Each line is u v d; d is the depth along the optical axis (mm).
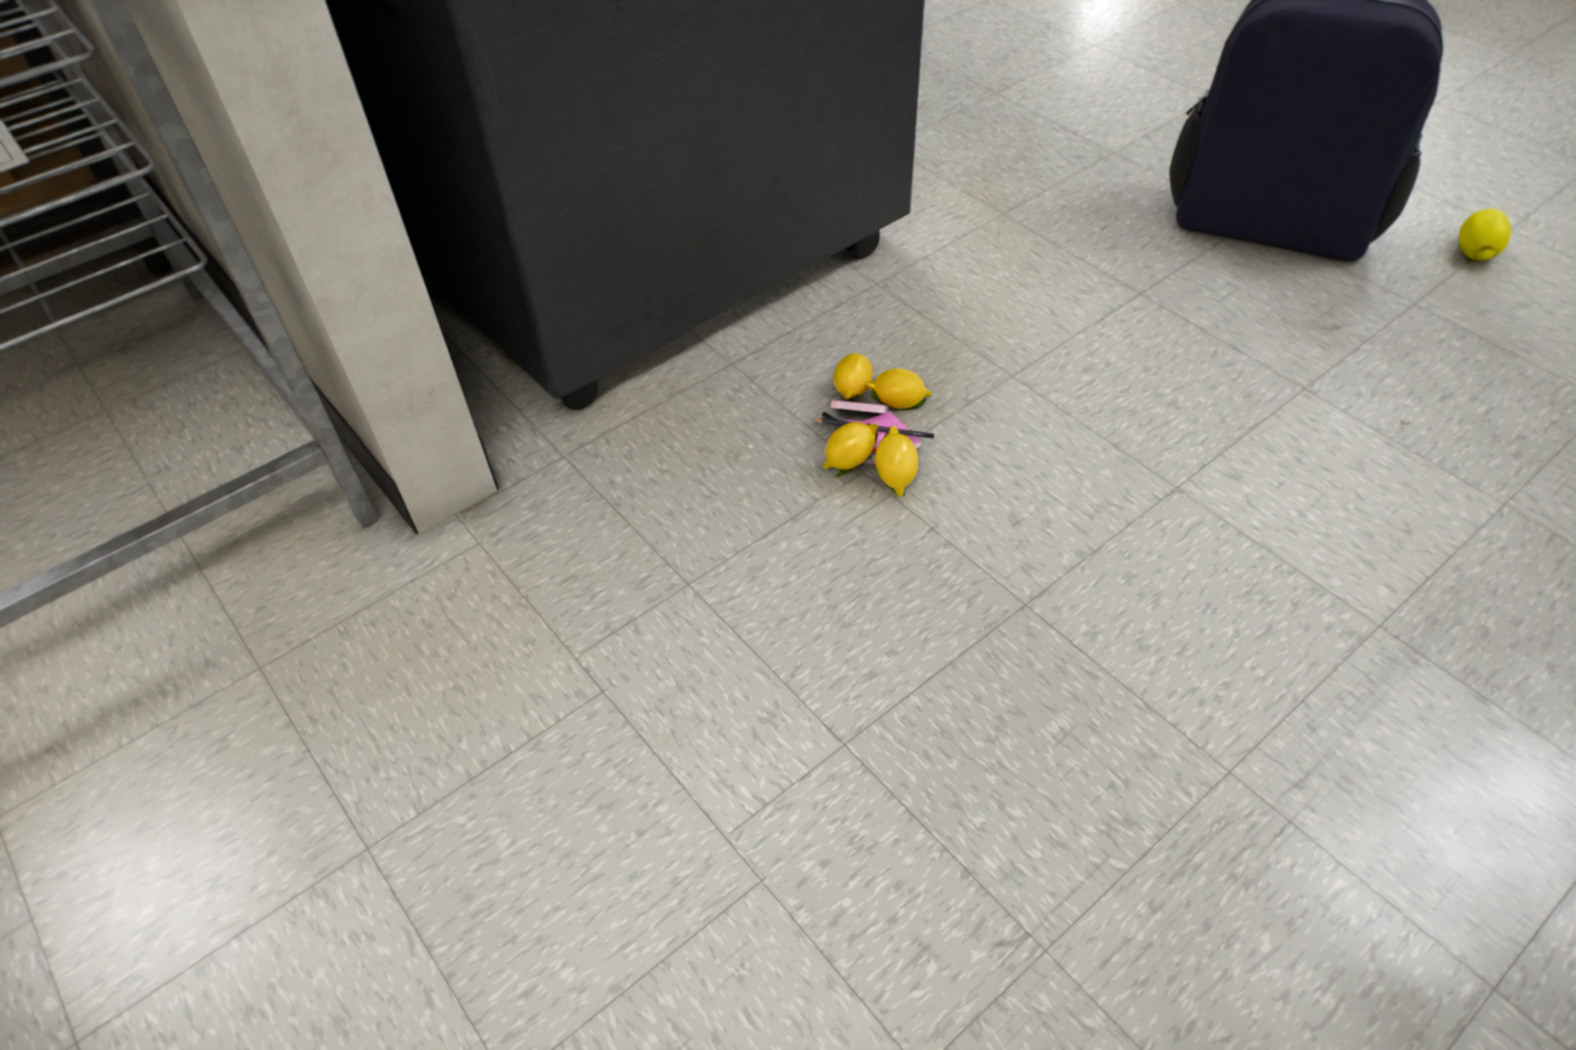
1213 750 1212
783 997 1050
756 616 1347
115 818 1190
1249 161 1709
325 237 1118
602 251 1408
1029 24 2368
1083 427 1550
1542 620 1315
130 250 1893
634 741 1237
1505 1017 1022
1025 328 1697
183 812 1193
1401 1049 1006
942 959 1070
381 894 1127
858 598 1361
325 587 1393
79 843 1172
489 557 1419
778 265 1648
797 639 1323
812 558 1405
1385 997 1037
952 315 1722
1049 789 1186
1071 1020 1030
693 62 1326
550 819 1177
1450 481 1466
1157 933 1081
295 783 1212
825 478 1497
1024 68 2240
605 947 1085
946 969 1063
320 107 1038
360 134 1079
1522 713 1233
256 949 1092
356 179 1103
